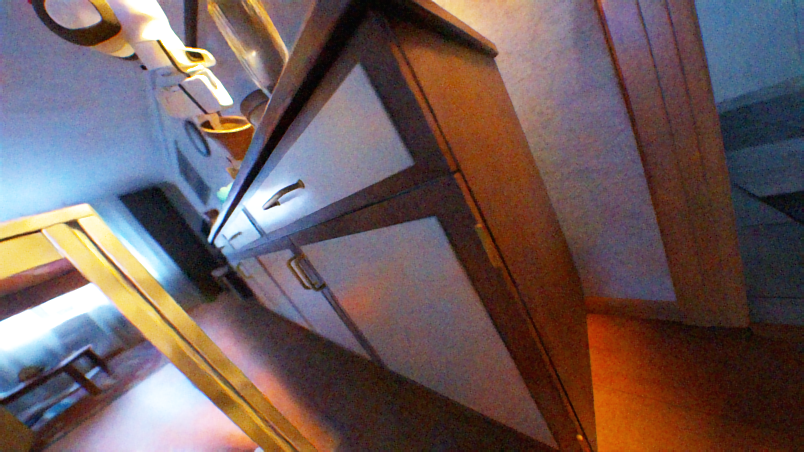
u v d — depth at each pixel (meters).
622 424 0.384
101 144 2.283
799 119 0.932
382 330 0.444
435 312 0.295
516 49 0.426
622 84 0.360
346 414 0.655
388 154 0.204
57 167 2.274
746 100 1.364
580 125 0.428
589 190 0.473
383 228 0.268
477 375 0.316
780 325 0.397
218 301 3.330
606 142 0.418
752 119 1.122
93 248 0.225
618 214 0.464
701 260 0.411
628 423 0.382
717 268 0.403
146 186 3.665
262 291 1.222
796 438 0.287
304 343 1.133
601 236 0.503
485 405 0.351
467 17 0.444
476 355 0.291
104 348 2.939
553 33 0.386
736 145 0.984
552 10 0.373
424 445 0.494
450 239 0.218
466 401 0.386
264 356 1.192
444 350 0.335
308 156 0.282
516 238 0.254
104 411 1.448
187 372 0.246
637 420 0.380
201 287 3.696
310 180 0.309
